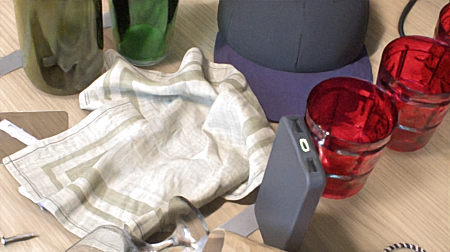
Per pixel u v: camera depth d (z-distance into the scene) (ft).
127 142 2.388
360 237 2.352
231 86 2.541
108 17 2.901
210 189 2.309
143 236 2.199
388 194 2.473
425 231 2.390
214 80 2.706
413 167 2.558
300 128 1.958
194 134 2.548
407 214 2.427
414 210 2.440
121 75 2.554
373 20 3.044
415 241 2.362
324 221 2.379
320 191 1.896
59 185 2.354
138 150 2.416
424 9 3.120
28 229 2.261
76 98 2.621
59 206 2.244
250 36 2.708
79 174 2.395
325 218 2.387
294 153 1.924
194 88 2.555
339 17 2.659
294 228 2.021
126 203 2.322
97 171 2.322
